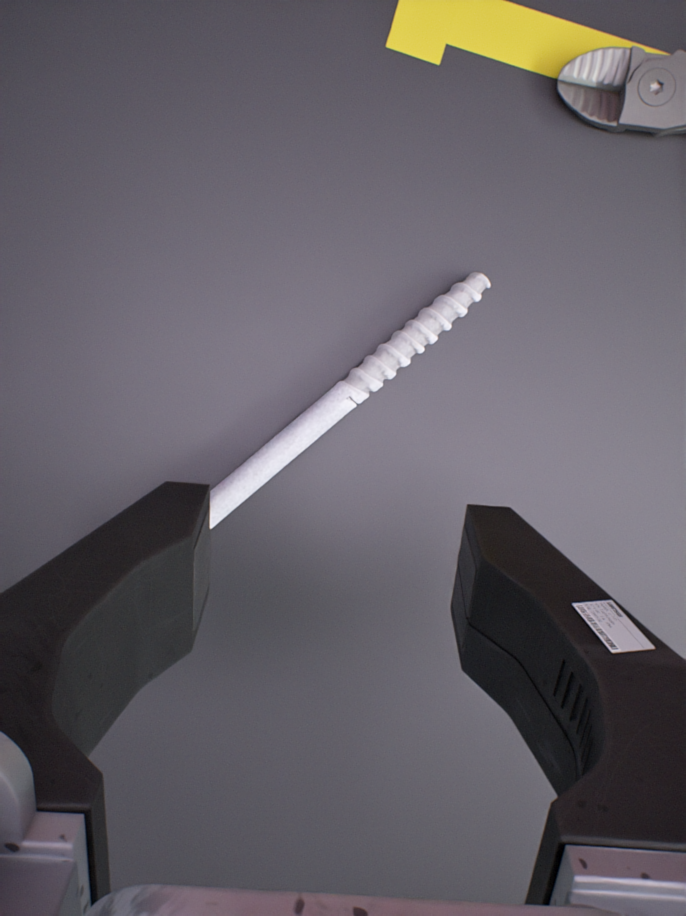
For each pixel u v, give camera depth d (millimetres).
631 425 247
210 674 248
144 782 249
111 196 238
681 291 245
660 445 248
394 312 243
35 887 79
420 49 238
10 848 81
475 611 142
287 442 232
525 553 141
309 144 239
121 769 248
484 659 143
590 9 239
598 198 243
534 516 248
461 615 152
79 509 243
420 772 252
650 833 88
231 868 251
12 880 79
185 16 236
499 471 247
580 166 242
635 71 230
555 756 124
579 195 243
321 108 239
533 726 131
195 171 238
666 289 245
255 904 64
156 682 247
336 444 245
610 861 85
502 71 240
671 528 250
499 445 246
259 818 251
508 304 244
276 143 239
